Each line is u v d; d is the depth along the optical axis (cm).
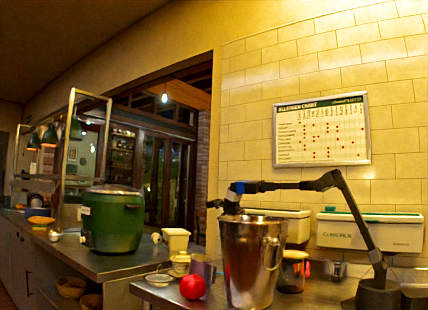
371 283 65.5
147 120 536.5
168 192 574.9
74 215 173.1
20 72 307.1
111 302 96.1
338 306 69.3
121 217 123.7
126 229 124.8
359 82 103.2
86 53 271.8
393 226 79.2
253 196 129.4
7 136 530.5
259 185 88.2
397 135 92.2
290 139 120.3
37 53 261.6
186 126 624.4
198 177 638.6
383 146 95.3
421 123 86.5
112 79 228.3
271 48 131.6
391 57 94.9
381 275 60.7
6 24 198.0
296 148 118.0
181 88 608.2
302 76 119.9
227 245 72.3
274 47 130.6
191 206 631.2
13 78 324.3
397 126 92.4
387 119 95.1
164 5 195.4
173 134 590.4
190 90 632.6
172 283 90.6
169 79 222.7
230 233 71.3
